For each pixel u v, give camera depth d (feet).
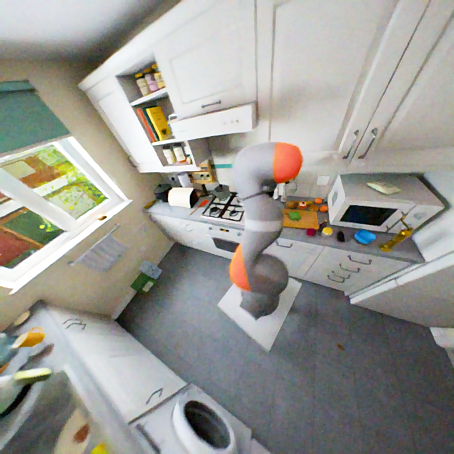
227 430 2.549
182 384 3.412
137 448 1.583
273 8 1.543
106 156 4.368
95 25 2.435
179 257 7.340
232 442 2.282
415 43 1.359
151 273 6.309
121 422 1.775
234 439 2.352
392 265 2.784
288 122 2.337
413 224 2.506
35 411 2.007
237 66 2.055
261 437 2.993
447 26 1.241
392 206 2.433
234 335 4.492
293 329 4.283
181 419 2.242
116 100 3.296
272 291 1.523
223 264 6.510
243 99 2.337
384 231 2.855
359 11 1.356
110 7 2.164
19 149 2.828
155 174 6.176
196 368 4.080
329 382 3.360
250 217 1.417
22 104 2.762
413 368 3.210
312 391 3.317
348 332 3.945
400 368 3.257
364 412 2.938
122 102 3.269
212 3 1.676
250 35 1.765
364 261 3.010
